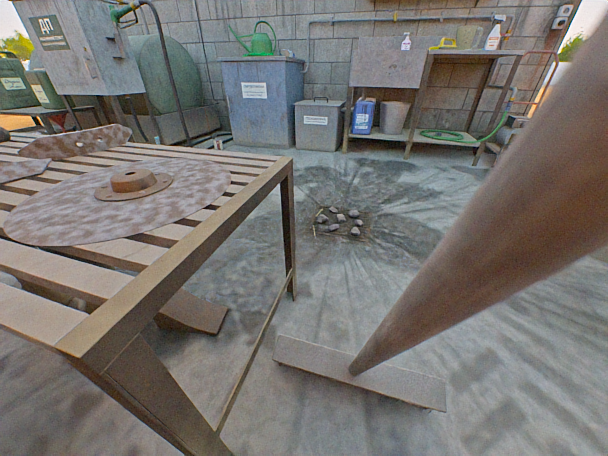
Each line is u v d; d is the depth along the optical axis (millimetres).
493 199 53
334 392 590
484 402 570
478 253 61
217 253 1040
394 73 1849
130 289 220
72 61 1673
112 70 1738
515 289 63
